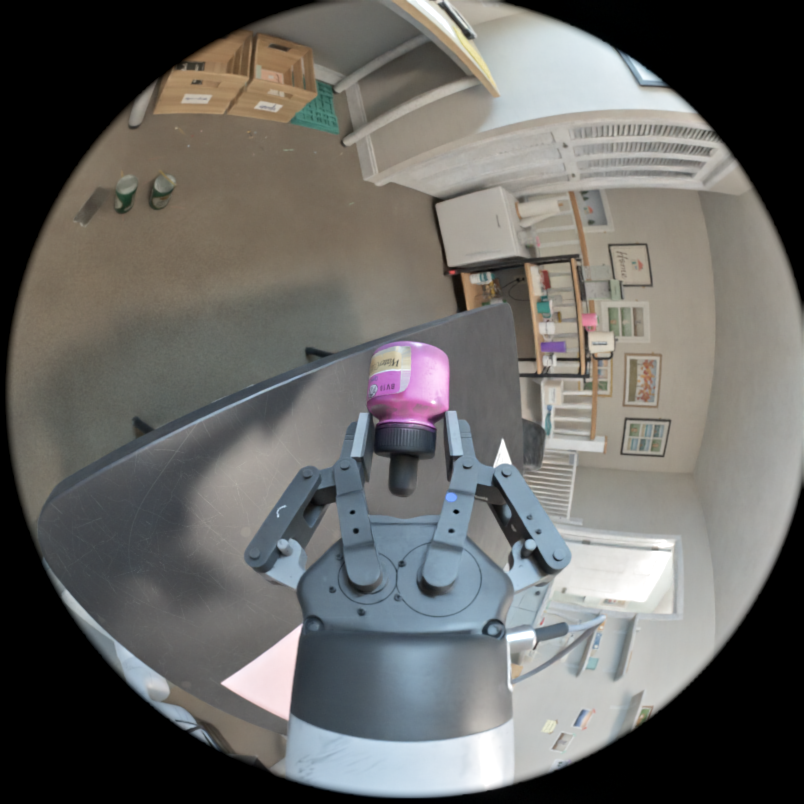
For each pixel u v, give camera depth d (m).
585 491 2.849
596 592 2.279
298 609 0.222
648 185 1.144
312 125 0.894
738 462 1.236
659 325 2.215
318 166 0.998
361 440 0.154
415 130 0.978
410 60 0.768
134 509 0.120
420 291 1.655
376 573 0.088
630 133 0.655
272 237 0.895
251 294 0.863
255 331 0.890
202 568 0.155
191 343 0.710
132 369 0.558
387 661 0.051
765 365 0.888
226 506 0.179
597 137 0.782
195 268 0.686
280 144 0.822
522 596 1.531
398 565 0.098
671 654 0.786
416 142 1.007
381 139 1.082
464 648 0.056
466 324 0.479
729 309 1.394
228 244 0.763
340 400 0.271
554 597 3.103
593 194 2.100
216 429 0.176
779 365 0.704
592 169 1.170
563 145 0.906
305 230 1.006
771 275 0.632
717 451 1.706
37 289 0.246
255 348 0.896
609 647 1.144
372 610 0.083
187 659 0.117
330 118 0.971
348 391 0.279
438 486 0.422
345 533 0.104
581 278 1.536
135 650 0.082
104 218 0.384
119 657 0.171
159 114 0.370
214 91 0.423
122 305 0.509
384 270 1.398
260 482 0.204
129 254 0.493
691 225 1.563
